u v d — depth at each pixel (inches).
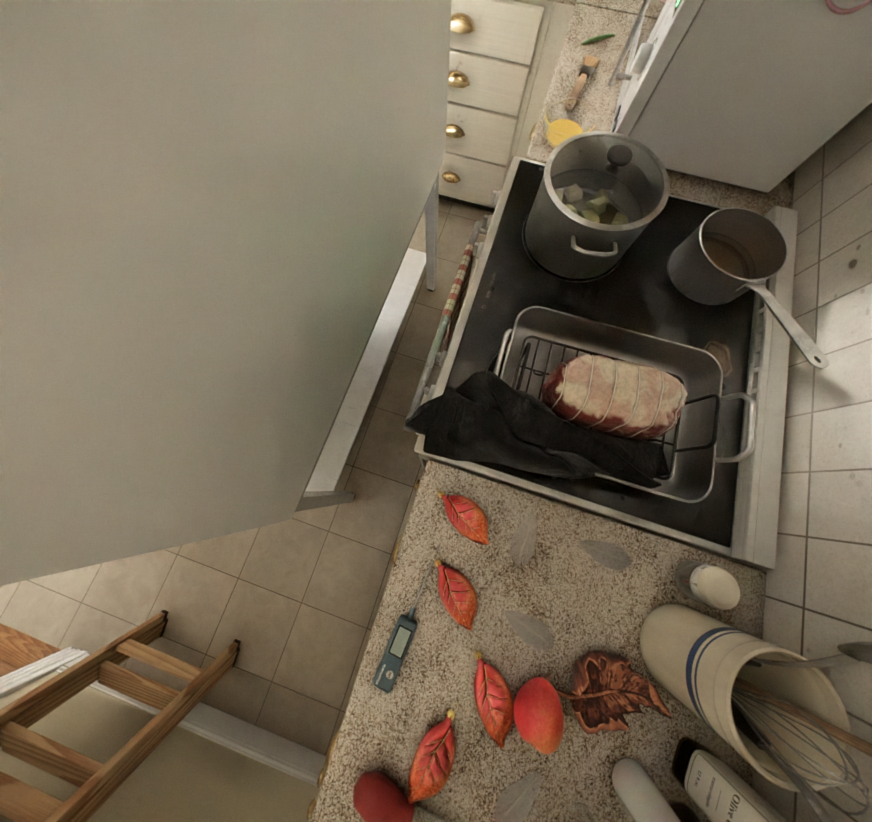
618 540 22.33
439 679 20.45
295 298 20.28
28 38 7.30
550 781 19.14
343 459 50.55
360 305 30.65
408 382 63.16
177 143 10.94
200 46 10.67
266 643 52.57
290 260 18.62
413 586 21.75
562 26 40.61
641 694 19.75
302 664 51.80
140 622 53.49
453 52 45.74
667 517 22.40
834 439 20.31
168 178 11.02
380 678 19.99
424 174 36.24
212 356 15.36
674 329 25.83
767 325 24.81
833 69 21.11
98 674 42.98
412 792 18.07
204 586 54.71
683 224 28.25
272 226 16.40
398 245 35.50
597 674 20.24
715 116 25.05
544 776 19.20
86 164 8.91
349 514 57.30
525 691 18.90
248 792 40.97
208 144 11.96
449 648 20.86
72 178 8.73
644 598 21.44
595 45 34.14
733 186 29.52
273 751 46.78
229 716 49.92
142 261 11.07
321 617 53.40
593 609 21.32
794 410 23.25
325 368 27.70
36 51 7.47
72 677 39.38
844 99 22.16
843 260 23.14
